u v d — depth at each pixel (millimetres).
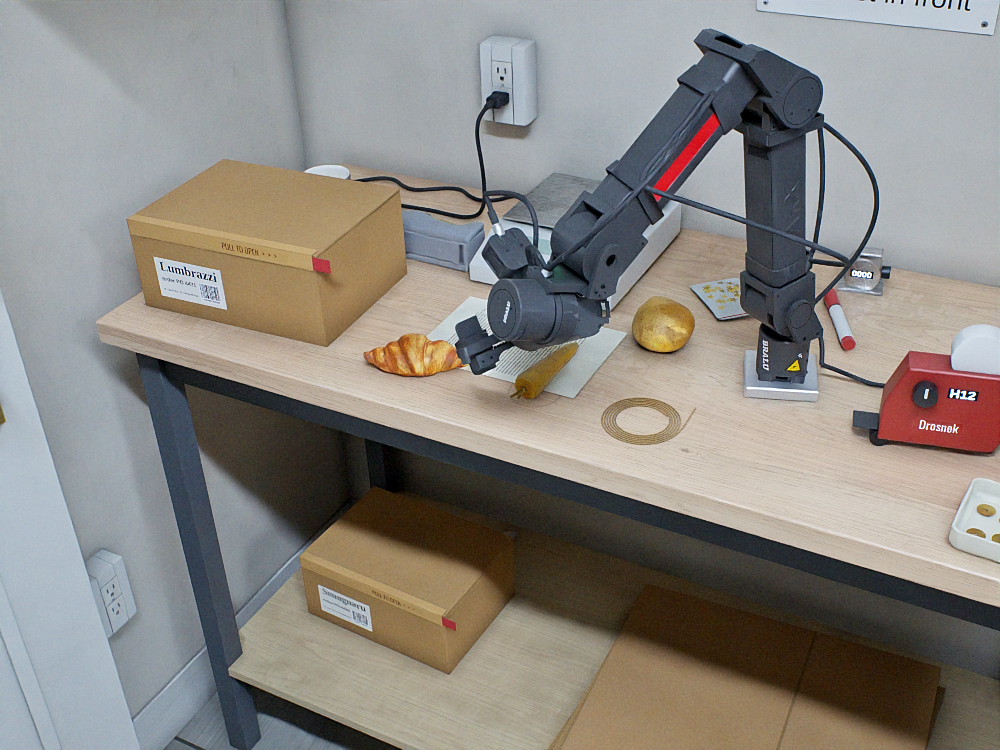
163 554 2005
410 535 2057
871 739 1784
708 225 1779
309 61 1983
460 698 1920
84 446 1777
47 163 1590
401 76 1909
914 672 1891
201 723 2174
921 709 1829
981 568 1155
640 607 2034
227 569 2182
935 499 1244
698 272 1680
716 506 1263
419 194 1938
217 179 1682
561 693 1921
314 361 1517
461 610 1938
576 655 1989
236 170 1707
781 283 1315
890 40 1519
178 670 2120
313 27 1944
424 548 2027
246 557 2227
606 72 1732
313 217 1566
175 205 1613
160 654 2062
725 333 1539
